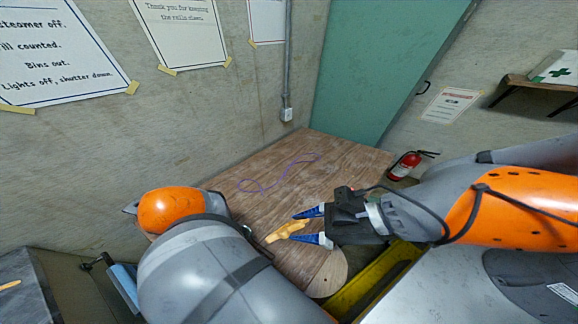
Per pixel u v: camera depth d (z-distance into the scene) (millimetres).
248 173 840
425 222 224
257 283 184
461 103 1146
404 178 1739
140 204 316
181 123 565
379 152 990
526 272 445
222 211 340
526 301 436
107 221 570
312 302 191
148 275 183
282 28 642
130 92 423
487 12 855
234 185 777
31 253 433
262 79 714
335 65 918
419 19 645
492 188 194
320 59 938
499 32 876
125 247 688
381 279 867
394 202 257
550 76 774
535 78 800
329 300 820
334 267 745
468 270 516
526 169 199
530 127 1048
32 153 363
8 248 422
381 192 1590
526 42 854
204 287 168
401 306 448
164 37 411
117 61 378
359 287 852
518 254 486
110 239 617
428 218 223
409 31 681
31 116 335
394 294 468
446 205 214
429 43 673
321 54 918
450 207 210
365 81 892
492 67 968
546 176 181
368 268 930
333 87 1008
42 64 310
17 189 377
